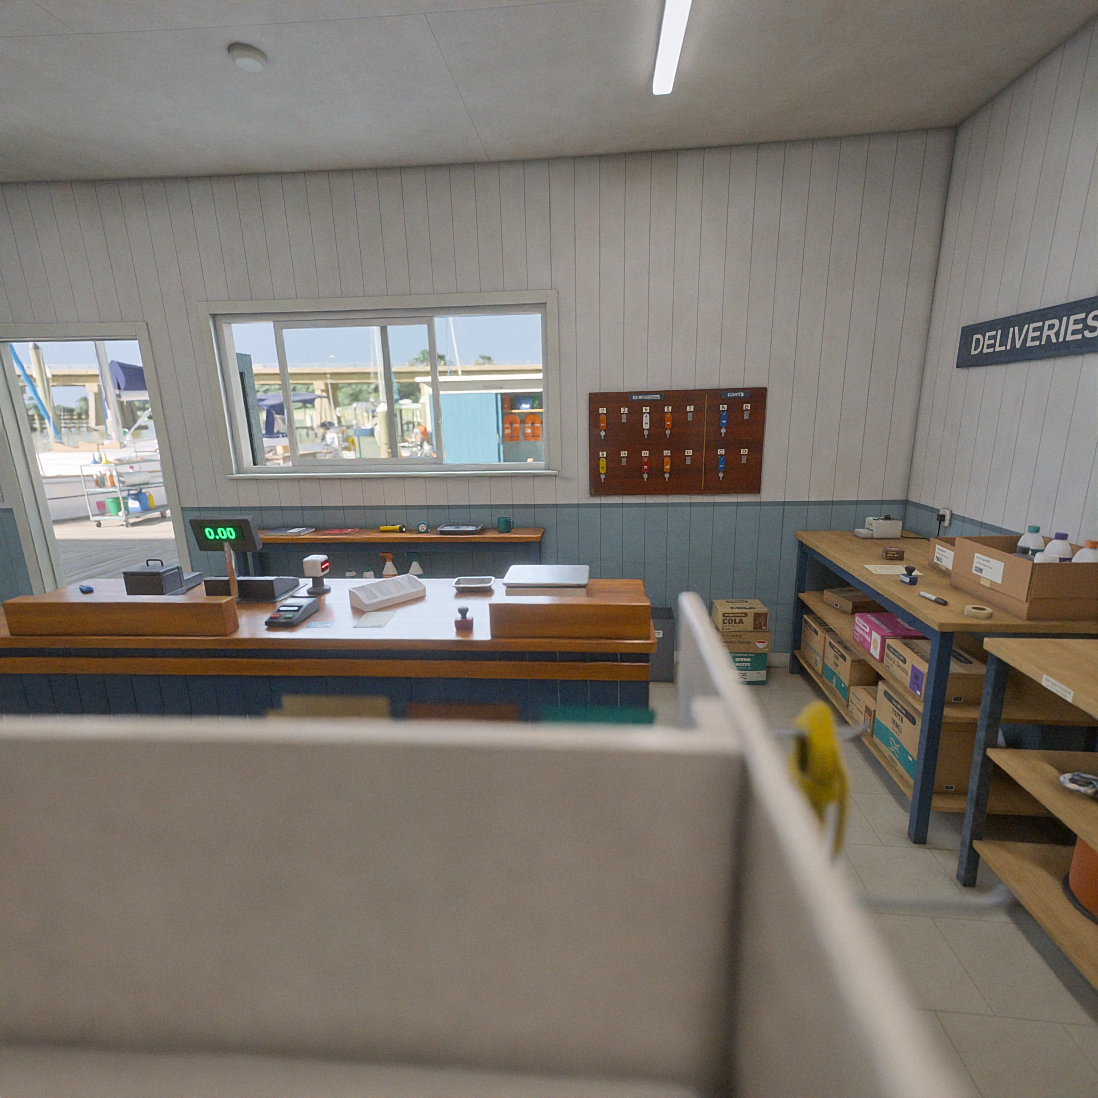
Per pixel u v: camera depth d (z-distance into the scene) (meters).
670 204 3.142
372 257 3.332
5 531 3.929
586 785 0.427
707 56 2.283
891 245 3.101
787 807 0.350
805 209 3.095
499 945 0.467
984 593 2.175
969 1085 1.454
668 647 3.448
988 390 2.697
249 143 2.919
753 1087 0.409
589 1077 0.489
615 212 3.172
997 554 2.099
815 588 3.557
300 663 1.908
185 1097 0.485
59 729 0.461
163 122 2.715
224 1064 0.507
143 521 9.397
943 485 3.037
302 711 0.708
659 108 2.656
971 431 2.814
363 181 3.245
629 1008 0.470
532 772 0.428
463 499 3.614
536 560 3.435
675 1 1.883
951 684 2.157
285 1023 0.504
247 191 3.309
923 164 3.008
